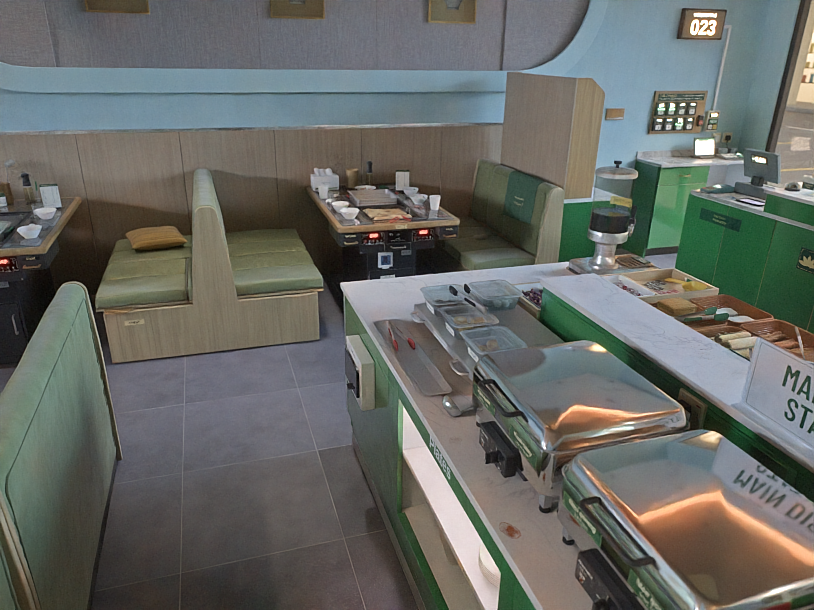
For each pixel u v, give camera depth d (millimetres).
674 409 1387
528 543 1295
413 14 4665
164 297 3660
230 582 2221
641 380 1506
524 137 4685
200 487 2692
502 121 5196
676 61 5476
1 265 3348
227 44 4367
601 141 5548
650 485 1143
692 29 5354
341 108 4765
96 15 4077
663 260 5716
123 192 4506
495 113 5152
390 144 4963
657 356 1654
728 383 1525
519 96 4694
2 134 4150
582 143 4152
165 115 4419
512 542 1297
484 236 4701
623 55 5303
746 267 4025
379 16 4599
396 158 5021
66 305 2276
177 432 3069
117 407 3270
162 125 4437
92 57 4156
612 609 1073
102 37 4132
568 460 1312
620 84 5396
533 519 1361
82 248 4563
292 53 4515
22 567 1460
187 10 4219
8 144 4183
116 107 4309
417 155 5064
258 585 2210
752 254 3970
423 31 4733
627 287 2580
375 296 2559
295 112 4675
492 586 1593
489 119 5156
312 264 4149
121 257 4192
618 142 5603
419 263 5433
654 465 1198
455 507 1864
